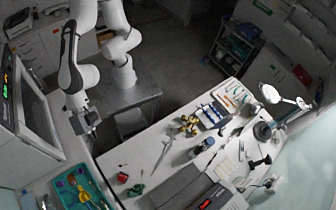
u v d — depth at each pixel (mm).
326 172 365
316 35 1326
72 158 758
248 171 873
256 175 862
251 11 1977
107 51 720
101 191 680
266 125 1022
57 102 923
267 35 1971
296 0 1180
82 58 2146
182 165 848
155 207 701
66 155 758
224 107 1113
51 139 739
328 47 1241
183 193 720
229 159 899
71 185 674
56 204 596
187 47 2882
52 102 915
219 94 1175
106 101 972
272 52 1766
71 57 428
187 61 2653
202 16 3814
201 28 3412
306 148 664
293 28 1388
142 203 702
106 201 671
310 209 298
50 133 736
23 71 602
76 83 444
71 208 606
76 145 803
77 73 442
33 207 534
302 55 1641
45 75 1869
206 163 873
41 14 1545
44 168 613
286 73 1642
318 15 1165
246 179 753
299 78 1568
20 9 1276
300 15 1388
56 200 608
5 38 1136
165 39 2919
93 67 546
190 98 2226
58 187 639
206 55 2605
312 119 875
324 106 790
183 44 2917
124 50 781
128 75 970
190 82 2394
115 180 744
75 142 811
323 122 671
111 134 1761
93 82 543
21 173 496
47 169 639
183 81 2382
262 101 2147
